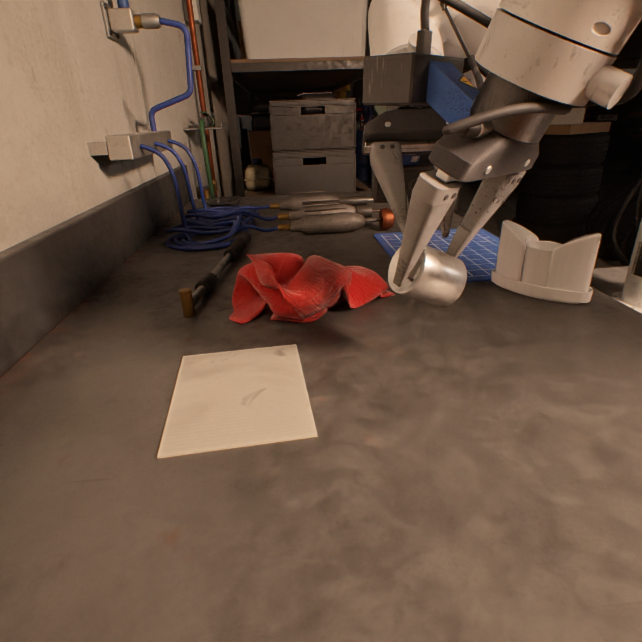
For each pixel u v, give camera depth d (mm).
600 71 250
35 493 291
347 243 834
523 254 559
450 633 204
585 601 215
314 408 365
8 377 427
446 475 293
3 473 309
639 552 238
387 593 222
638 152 11345
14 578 236
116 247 735
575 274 528
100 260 669
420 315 526
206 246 819
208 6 2327
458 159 280
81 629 211
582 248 514
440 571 232
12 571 240
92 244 645
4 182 516
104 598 225
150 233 924
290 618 213
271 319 525
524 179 3715
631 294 817
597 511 263
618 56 16619
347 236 882
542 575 228
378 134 422
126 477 301
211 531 259
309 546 248
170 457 318
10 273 451
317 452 317
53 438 341
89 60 778
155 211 971
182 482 295
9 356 440
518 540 247
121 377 420
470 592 221
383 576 230
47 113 623
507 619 209
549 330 479
